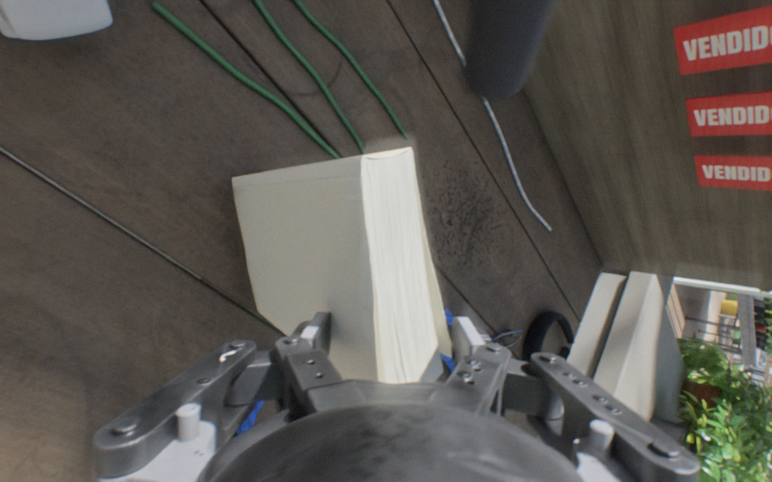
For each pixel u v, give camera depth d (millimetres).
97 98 222
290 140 302
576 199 636
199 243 264
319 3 310
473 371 106
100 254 229
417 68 386
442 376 451
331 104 322
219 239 273
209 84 261
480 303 490
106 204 229
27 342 211
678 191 512
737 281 586
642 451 81
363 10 338
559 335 650
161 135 245
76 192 219
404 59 374
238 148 277
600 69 435
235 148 275
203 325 270
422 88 393
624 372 711
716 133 375
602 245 698
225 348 127
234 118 273
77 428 228
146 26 235
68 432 225
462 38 427
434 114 407
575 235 660
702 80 387
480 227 477
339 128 331
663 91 417
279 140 297
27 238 207
